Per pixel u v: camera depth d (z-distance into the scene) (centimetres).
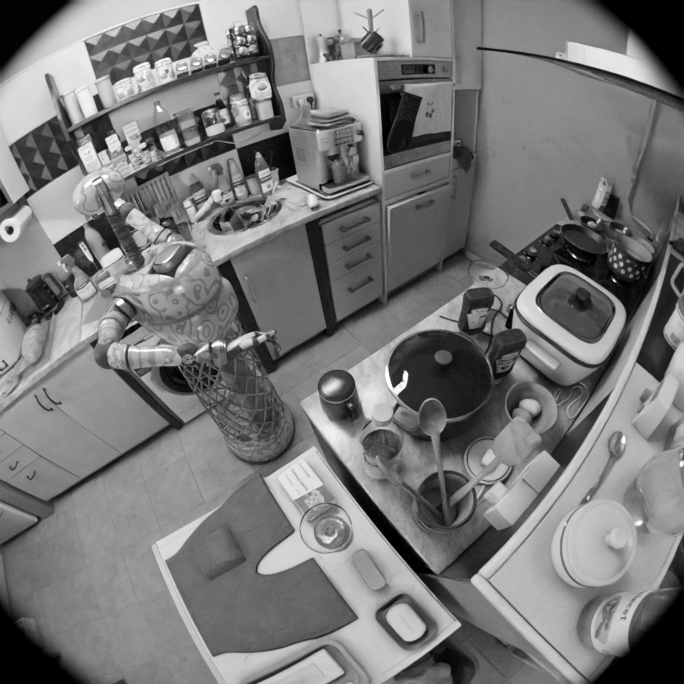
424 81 127.7
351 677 38.9
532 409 63.9
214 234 146.5
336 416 71.2
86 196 60.8
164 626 101.0
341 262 179.3
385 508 59.3
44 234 113.2
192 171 148.2
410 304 226.2
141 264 83.8
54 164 98.2
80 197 60.3
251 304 159.3
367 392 78.5
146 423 159.9
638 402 33.9
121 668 79.7
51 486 134.0
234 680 38.6
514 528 36.0
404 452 67.0
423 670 66.8
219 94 123.4
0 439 97.9
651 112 72.6
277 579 54.5
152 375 146.2
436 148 163.0
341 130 133.4
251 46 107.3
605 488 27.9
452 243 236.4
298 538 61.1
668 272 51.2
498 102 148.3
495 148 173.0
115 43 79.9
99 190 63.2
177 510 145.3
